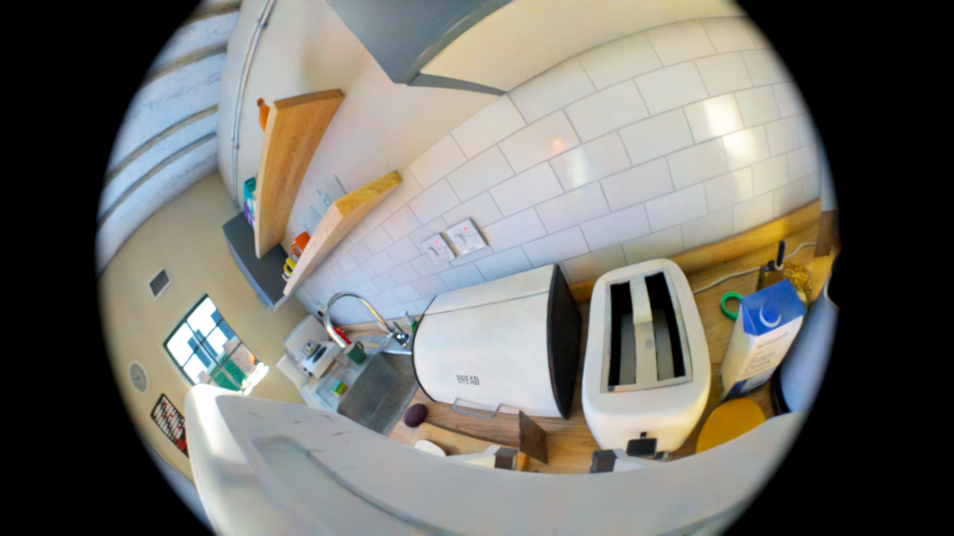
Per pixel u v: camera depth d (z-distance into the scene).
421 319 0.609
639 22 0.137
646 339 0.201
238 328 1.346
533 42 0.166
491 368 0.400
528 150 0.413
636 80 0.241
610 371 0.213
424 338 0.550
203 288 1.122
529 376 0.350
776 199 0.159
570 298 0.467
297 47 0.386
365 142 0.548
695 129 0.230
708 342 0.244
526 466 0.289
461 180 0.511
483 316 0.466
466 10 0.087
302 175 0.720
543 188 0.448
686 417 0.112
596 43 0.219
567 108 0.332
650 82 0.229
